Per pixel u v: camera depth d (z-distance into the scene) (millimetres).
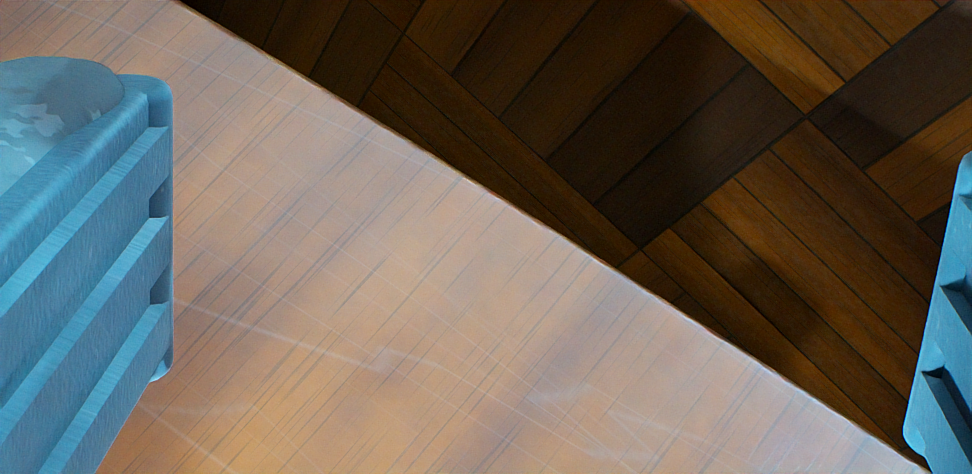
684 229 555
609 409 306
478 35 550
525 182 601
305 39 627
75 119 66
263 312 317
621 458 301
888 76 434
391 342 314
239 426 306
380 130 337
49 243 58
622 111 528
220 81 344
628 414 305
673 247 568
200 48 348
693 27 473
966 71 412
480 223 326
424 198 329
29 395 57
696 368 309
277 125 338
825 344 549
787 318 553
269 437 305
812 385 574
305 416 307
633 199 562
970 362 66
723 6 458
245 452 304
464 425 305
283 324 316
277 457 303
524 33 532
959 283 70
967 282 69
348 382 310
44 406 59
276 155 335
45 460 62
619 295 317
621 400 307
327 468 302
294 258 323
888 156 458
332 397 308
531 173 593
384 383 310
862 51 433
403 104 616
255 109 340
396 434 305
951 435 68
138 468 303
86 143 64
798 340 559
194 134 338
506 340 313
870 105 447
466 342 313
